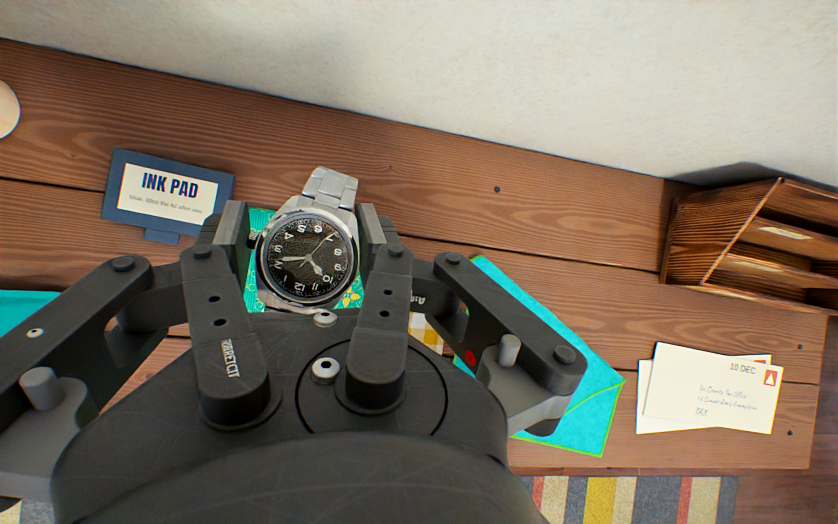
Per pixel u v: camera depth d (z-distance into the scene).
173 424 0.072
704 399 0.587
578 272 0.537
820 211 0.505
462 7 0.266
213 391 0.069
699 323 0.587
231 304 0.092
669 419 0.576
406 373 0.089
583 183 0.533
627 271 0.555
